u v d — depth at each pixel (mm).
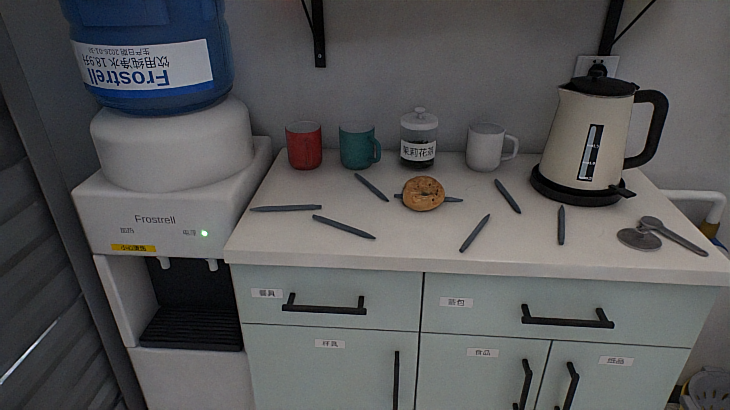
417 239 836
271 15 1044
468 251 804
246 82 1124
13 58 807
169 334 1102
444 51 1055
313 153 1058
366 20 1034
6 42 792
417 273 830
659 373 904
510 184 1016
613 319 848
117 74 791
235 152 936
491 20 1016
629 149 1136
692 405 1209
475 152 1047
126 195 889
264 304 895
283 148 1191
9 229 849
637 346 875
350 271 840
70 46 1064
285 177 1050
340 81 1106
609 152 893
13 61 807
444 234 849
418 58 1066
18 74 817
